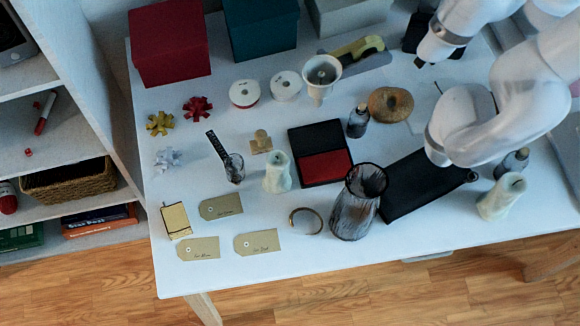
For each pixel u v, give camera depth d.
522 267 1.527
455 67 1.024
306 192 1.042
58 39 0.960
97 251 1.969
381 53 1.032
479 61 1.013
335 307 1.660
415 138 1.008
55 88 1.378
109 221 1.822
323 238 1.006
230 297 1.770
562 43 0.582
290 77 1.100
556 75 0.605
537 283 1.502
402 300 1.605
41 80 1.009
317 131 1.070
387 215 0.961
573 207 0.886
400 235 0.964
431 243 0.943
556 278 1.489
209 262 1.060
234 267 1.042
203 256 1.065
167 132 1.177
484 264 1.562
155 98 1.213
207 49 1.098
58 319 1.935
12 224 1.652
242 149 1.111
